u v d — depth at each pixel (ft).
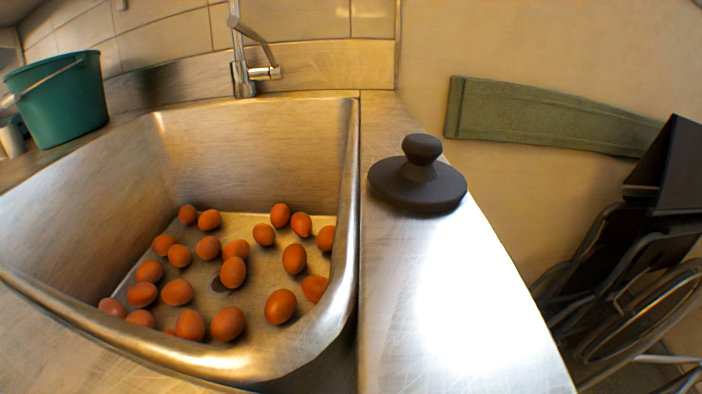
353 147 0.652
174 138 1.487
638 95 1.310
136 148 1.300
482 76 1.477
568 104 1.426
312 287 1.097
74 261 0.834
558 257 2.396
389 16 1.332
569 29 1.189
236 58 1.318
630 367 1.776
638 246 1.157
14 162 0.827
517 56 1.368
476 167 1.853
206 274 1.286
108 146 1.073
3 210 0.482
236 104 1.358
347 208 0.415
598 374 1.095
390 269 0.296
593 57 1.253
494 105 1.516
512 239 2.251
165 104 1.617
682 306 0.628
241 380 0.186
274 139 1.473
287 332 0.226
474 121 1.593
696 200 0.964
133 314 0.858
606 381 1.772
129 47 1.410
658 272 2.018
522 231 2.190
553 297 2.247
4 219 0.485
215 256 1.375
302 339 0.220
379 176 0.450
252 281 1.266
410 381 0.179
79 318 0.196
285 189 1.665
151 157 1.448
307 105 1.353
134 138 1.275
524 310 0.226
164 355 0.188
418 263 0.302
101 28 1.293
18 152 0.939
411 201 0.385
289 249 1.300
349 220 0.387
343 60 1.444
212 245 1.338
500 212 2.076
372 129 0.779
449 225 0.365
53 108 0.863
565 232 2.180
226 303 1.130
